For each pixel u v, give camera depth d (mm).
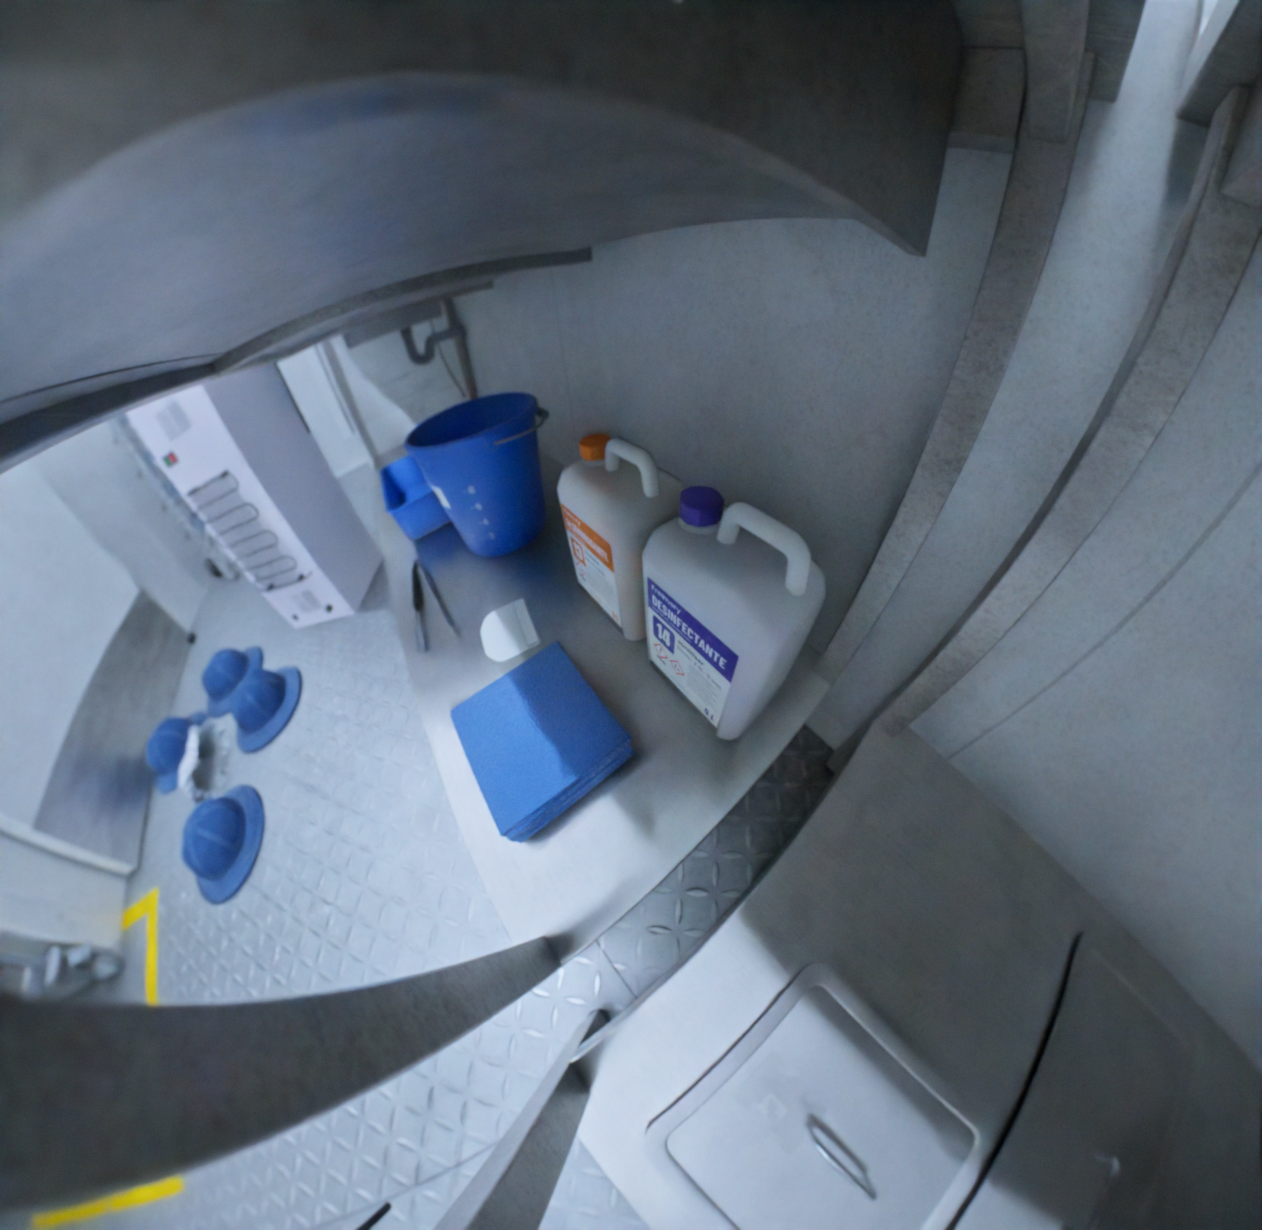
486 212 141
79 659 362
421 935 425
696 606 324
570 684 442
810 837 350
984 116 76
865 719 556
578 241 308
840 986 237
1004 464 237
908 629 416
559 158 90
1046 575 191
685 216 213
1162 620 143
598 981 399
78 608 386
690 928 447
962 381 189
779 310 349
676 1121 171
